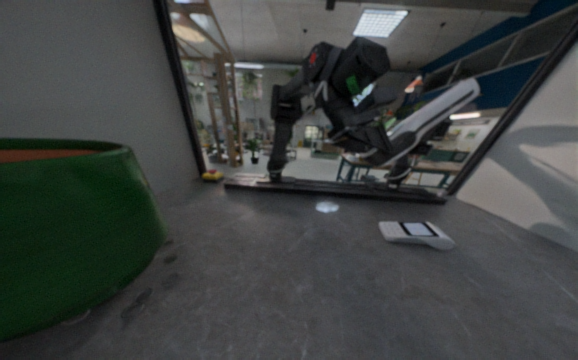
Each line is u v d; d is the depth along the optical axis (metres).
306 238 0.401
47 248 0.134
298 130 8.958
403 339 0.214
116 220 0.177
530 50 4.478
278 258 0.332
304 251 0.357
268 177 0.738
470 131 5.491
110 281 0.183
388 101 0.275
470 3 3.483
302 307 0.243
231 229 0.415
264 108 8.433
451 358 0.198
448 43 5.053
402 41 5.127
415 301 0.265
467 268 0.343
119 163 0.178
